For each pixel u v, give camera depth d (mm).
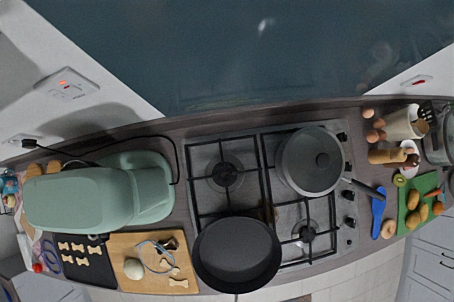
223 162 558
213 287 489
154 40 188
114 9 124
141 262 563
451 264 747
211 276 523
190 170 586
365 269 1450
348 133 610
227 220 542
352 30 195
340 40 223
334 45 238
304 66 309
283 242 544
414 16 136
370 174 607
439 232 972
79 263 562
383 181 605
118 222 268
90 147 606
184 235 574
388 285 1428
